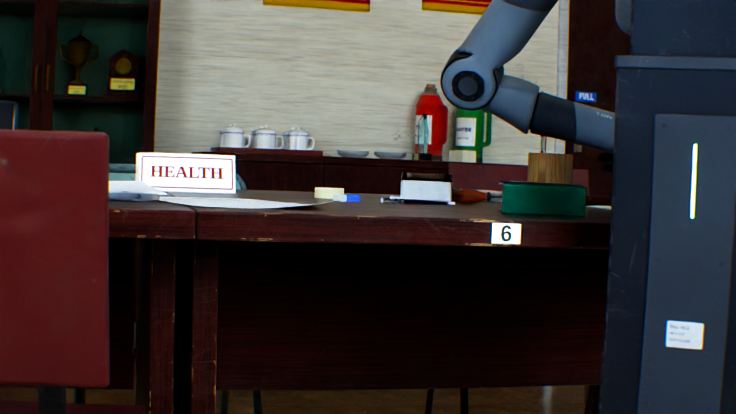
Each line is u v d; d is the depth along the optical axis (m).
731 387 1.220
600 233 1.404
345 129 4.735
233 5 4.585
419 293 1.916
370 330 1.899
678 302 1.246
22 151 0.870
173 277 1.464
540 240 1.385
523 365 1.971
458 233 1.358
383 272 1.898
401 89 4.781
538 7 1.563
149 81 4.141
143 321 1.712
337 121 4.724
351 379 1.898
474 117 4.656
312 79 4.686
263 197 1.883
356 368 1.898
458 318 1.936
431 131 4.615
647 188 1.262
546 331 1.977
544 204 1.576
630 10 1.390
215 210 1.305
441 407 3.610
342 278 1.882
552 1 1.564
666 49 1.258
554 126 1.645
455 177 2.899
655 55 1.265
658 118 1.250
